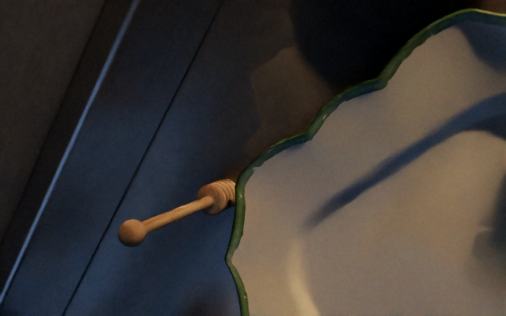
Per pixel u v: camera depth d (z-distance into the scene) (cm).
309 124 24.1
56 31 19.7
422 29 23.6
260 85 27.1
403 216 24.7
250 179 25.9
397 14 24.0
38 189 23.8
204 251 29.8
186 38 26.1
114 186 29.4
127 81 23.6
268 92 27.0
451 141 23.2
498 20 20.5
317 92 26.0
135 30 21.6
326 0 25.2
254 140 27.7
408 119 23.0
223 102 28.1
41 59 20.0
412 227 24.6
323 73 25.7
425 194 24.1
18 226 24.6
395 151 23.7
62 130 22.8
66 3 19.3
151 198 30.8
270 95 27.0
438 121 22.7
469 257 23.7
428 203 24.1
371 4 24.4
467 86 22.0
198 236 29.9
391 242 25.1
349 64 25.1
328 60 25.5
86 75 21.9
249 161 28.0
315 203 25.5
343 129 23.9
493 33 20.8
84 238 30.2
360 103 23.3
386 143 23.6
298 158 24.9
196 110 28.8
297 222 26.0
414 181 24.2
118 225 32.1
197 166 29.3
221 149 28.5
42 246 26.1
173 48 25.5
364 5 24.5
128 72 23.2
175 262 30.8
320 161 24.7
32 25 18.5
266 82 27.0
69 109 22.5
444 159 23.5
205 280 30.1
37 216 24.1
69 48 21.0
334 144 24.2
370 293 25.8
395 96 22.8
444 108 22.5
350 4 24.7
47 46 19.8
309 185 25.3
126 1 20.6
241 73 27.5
